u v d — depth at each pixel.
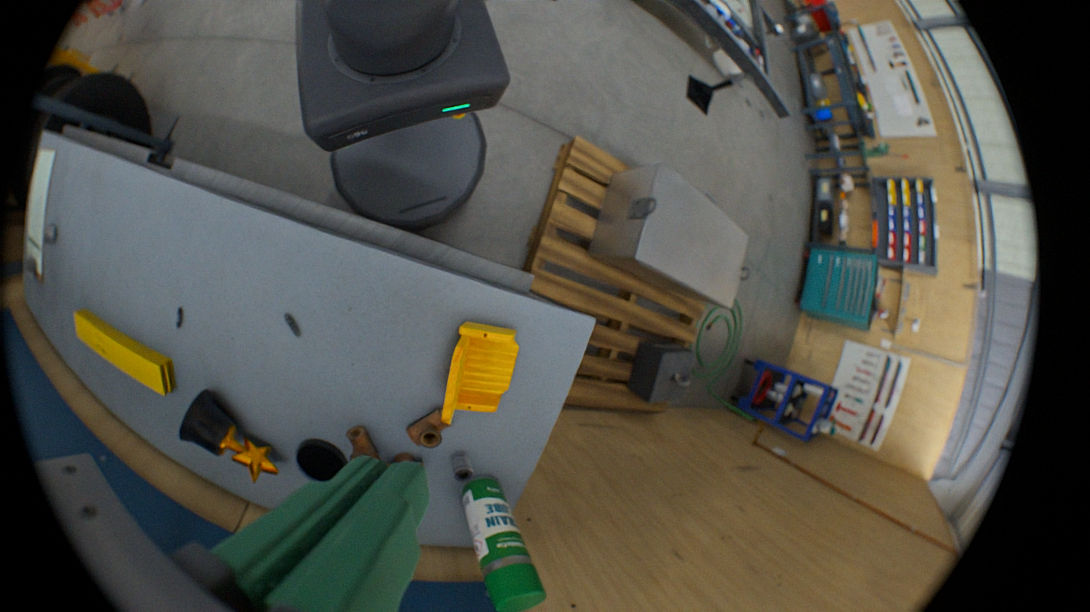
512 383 0.385
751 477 0.895
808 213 2.354
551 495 0.668
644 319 1.398
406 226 0.916
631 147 1.417
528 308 0.377
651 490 0.768
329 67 0.231
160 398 0.203
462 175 0.944
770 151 1.921
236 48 0.681
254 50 0.731
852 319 1.595
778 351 2.381
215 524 0.178
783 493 0.736
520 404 0.394
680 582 0.365
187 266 0.221
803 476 0.879
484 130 1.178
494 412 0.383
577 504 0.648
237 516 0.231
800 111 2.191
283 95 0.857
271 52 0.774
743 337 2.021
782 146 2.013
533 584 0.208
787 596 0.213
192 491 0.198
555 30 1.192
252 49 0.724
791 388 1.555
